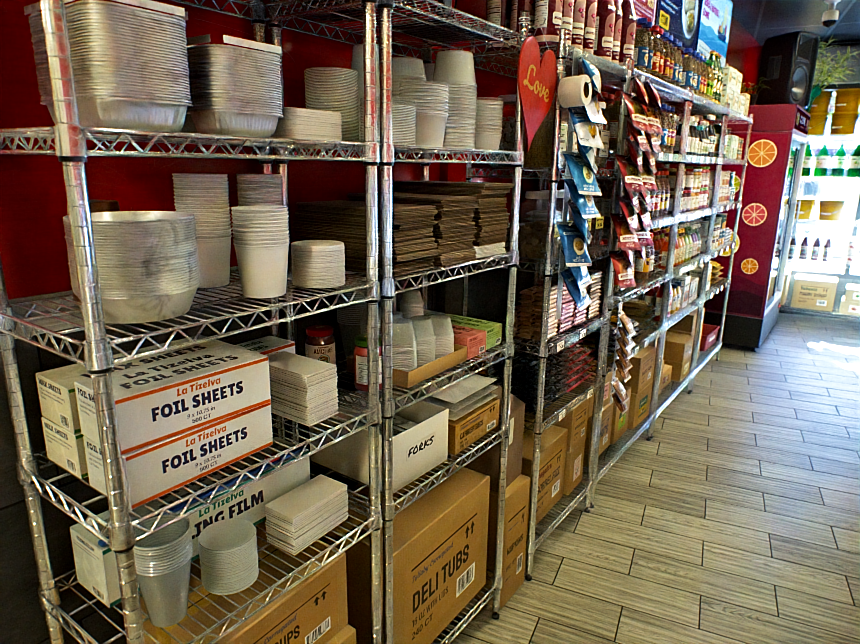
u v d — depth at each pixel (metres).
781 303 6.197
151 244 0.884
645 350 3.230
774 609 2.132
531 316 2.085
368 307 1.275
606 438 2.954
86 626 1.248
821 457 3.268
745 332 5.128
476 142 1.605
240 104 0.991
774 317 5.698
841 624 2.066
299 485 1.436
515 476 2.104
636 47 2.445
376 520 1.396
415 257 1.369
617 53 2.224
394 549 1.528
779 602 2.166
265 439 1.128
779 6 4.634
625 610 2.116
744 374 4.574
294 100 1.467
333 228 1.412
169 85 0.894
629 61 2.238
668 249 3.167
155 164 1.211
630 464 3.159
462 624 2.040
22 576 1.130
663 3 3.253
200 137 0.968
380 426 1.620
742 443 3.421
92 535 1.101
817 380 4.468
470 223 1.558
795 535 2.566
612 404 2.951
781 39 4.937
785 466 3.163
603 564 2.360
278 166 1.422
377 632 1.480
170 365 1.035
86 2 0.811
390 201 1.260
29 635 1.157
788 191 5.220
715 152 3.851
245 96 0.988
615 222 2.282
